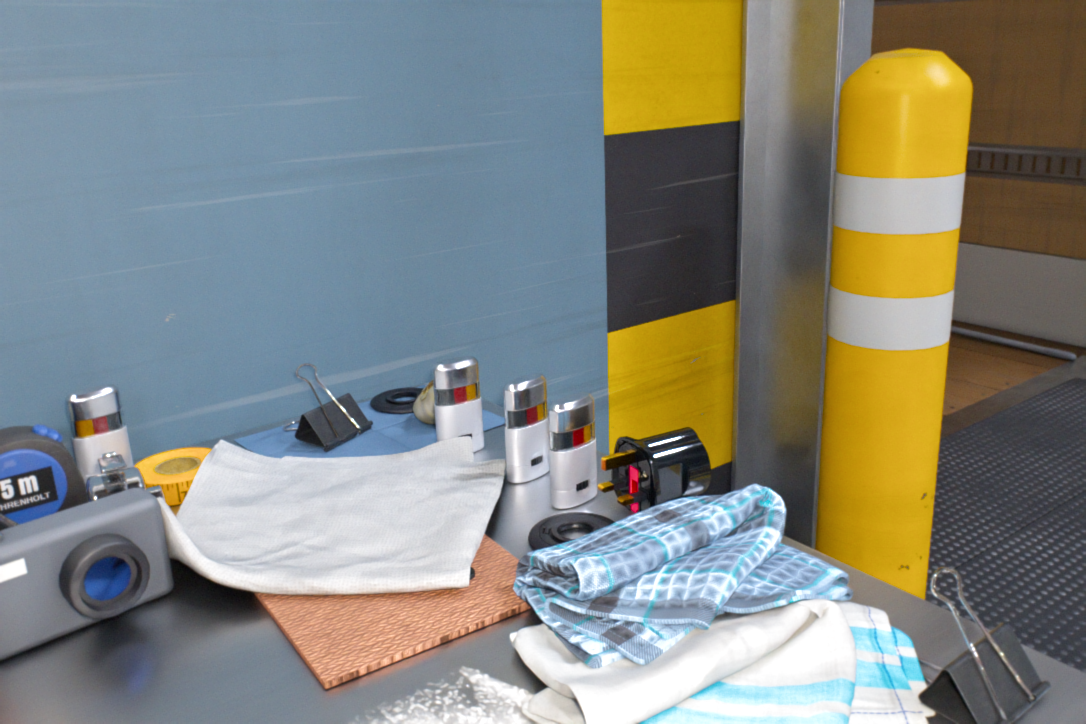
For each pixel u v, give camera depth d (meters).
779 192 1.072
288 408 0.809
